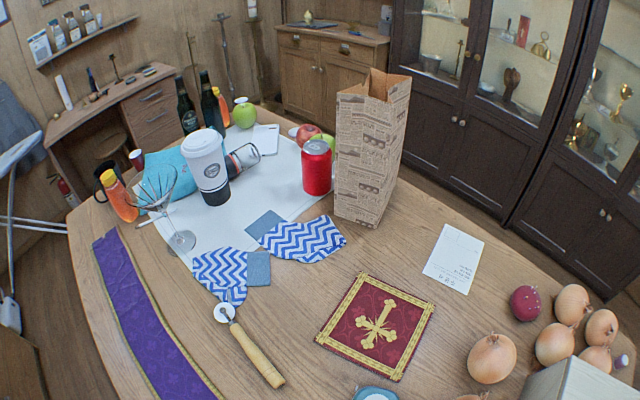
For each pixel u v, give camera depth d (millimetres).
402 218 614
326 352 422
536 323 408
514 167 1392
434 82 1502
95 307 449
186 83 2205
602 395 178
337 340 428
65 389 866
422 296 483
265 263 540
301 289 505
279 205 648
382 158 470
